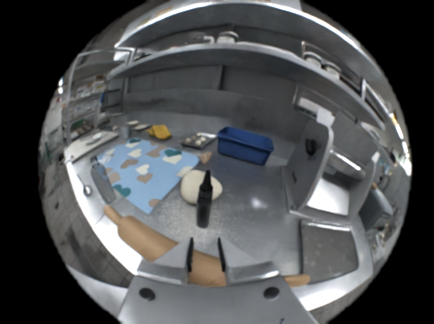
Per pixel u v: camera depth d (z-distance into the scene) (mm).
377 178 382
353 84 307
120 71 371
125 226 131
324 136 227
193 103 611
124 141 475
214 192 269
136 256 133
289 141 570
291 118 510
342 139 222
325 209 281
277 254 189
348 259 128
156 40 426
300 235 230
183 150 492
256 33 337
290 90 484
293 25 166
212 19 257
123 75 475
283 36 300
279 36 309
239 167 450
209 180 176
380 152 421
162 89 602
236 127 619
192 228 219
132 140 494
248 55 300
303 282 101
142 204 232
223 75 541
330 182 312
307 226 251
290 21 143
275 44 354
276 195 350
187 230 213
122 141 472
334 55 215
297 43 299
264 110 534
